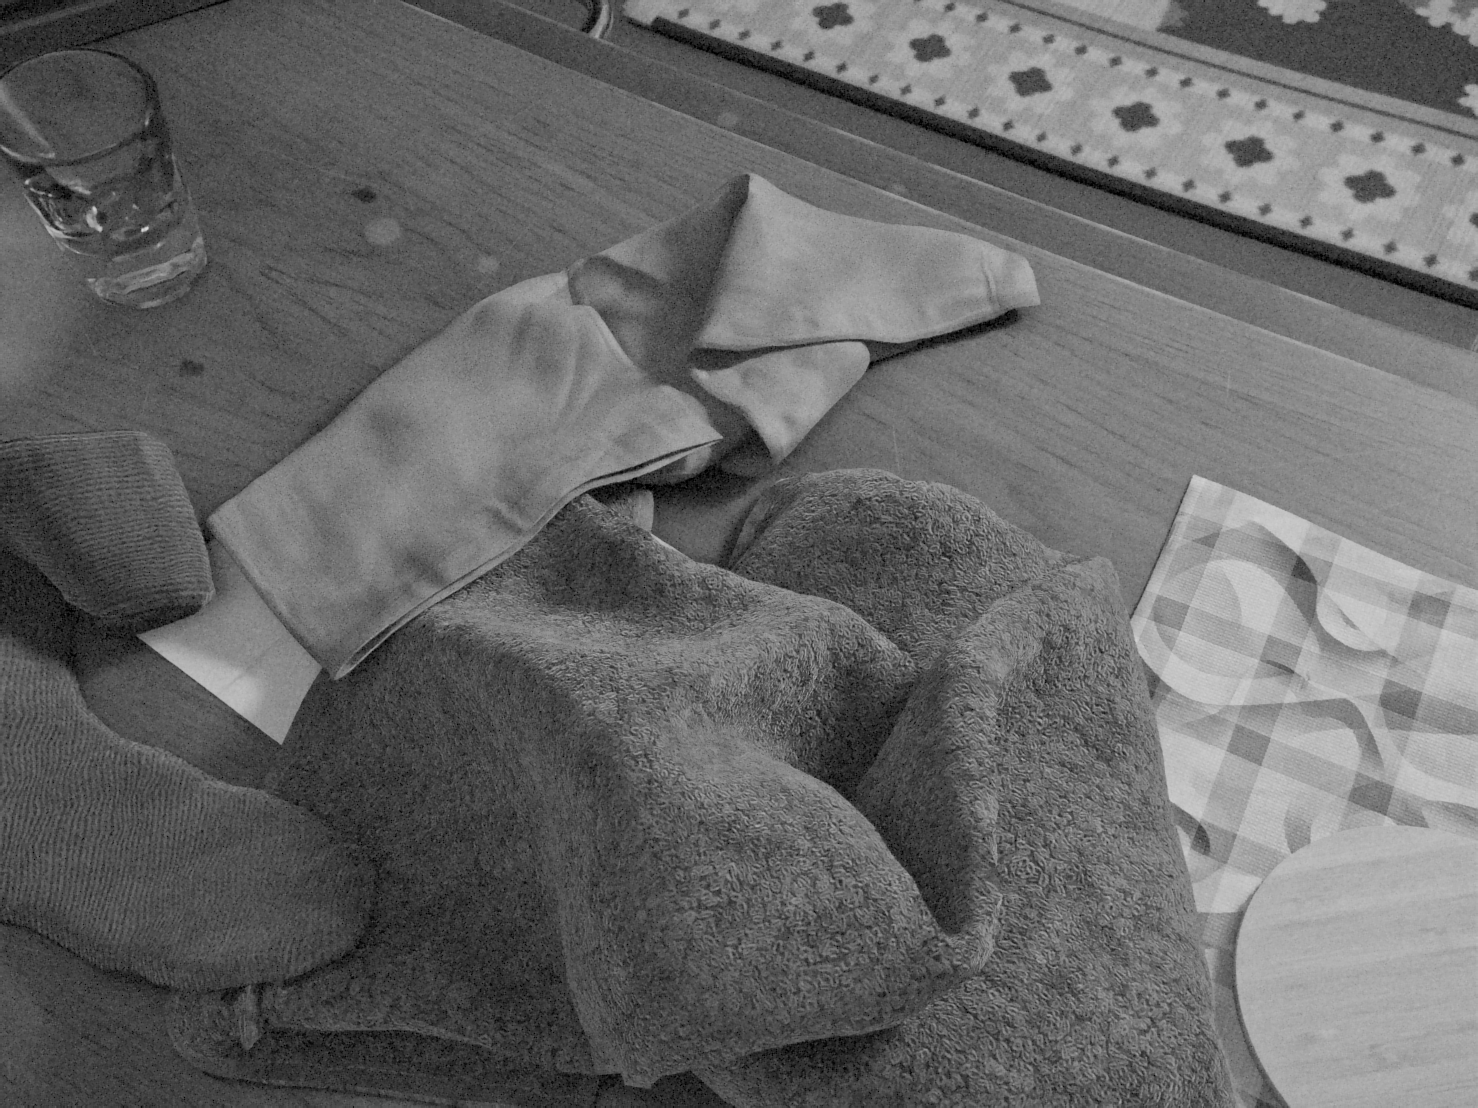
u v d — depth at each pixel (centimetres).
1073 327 57.6
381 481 52.2
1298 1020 43.3
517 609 48.6
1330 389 55.7
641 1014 38.2
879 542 48.9
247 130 64.3
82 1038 44.5
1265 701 49.1
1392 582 51.3
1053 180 138.3
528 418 54.7
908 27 148.4
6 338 58.3
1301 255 132.6
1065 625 45.3
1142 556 52.1
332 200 62.1
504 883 44.8
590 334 55.5
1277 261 132.3
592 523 49.3
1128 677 46.3
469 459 52.8
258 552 50.9
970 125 141.1
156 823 47.0
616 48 68.5
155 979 43.7
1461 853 45.7
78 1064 44.1
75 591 49.9
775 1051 39.4
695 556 52.6
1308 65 144.1
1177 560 51.9
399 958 43.2
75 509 49.1
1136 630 50.5
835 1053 39.5
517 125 64.2
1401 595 51.0
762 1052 39.4
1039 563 50.0
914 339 56.7
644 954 38.4
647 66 67.8
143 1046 44.3
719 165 62.7
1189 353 56.8
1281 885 45.3
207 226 61.4
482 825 45.3
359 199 62.1
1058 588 45.7
